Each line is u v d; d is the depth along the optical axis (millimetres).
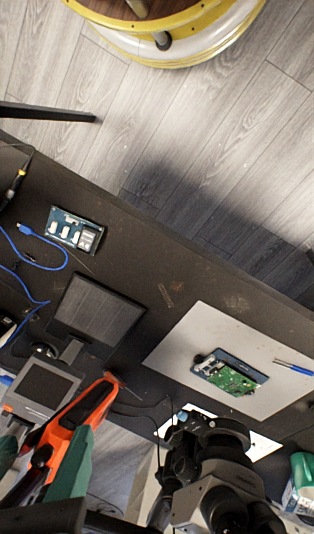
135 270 594
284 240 1245
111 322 662
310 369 644
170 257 564
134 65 1017
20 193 551
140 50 835
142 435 909
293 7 874
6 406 445
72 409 277
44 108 821
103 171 1231
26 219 578
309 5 866
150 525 636
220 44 828
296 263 1288
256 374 670
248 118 1038
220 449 477
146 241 555
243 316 605
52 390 449
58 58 1048
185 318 632
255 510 403
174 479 580
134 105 1081
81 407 283
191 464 450
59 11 979
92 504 3115
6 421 2512
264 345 632
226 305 598
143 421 868
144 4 571
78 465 195
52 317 689
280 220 1204
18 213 574
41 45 1037
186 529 417
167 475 584
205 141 1102
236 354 660
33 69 1080
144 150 1158
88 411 283
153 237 549
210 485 411
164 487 571
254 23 906
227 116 1046
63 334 713
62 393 452
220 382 681
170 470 590
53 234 571
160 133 1115
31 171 524
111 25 626
